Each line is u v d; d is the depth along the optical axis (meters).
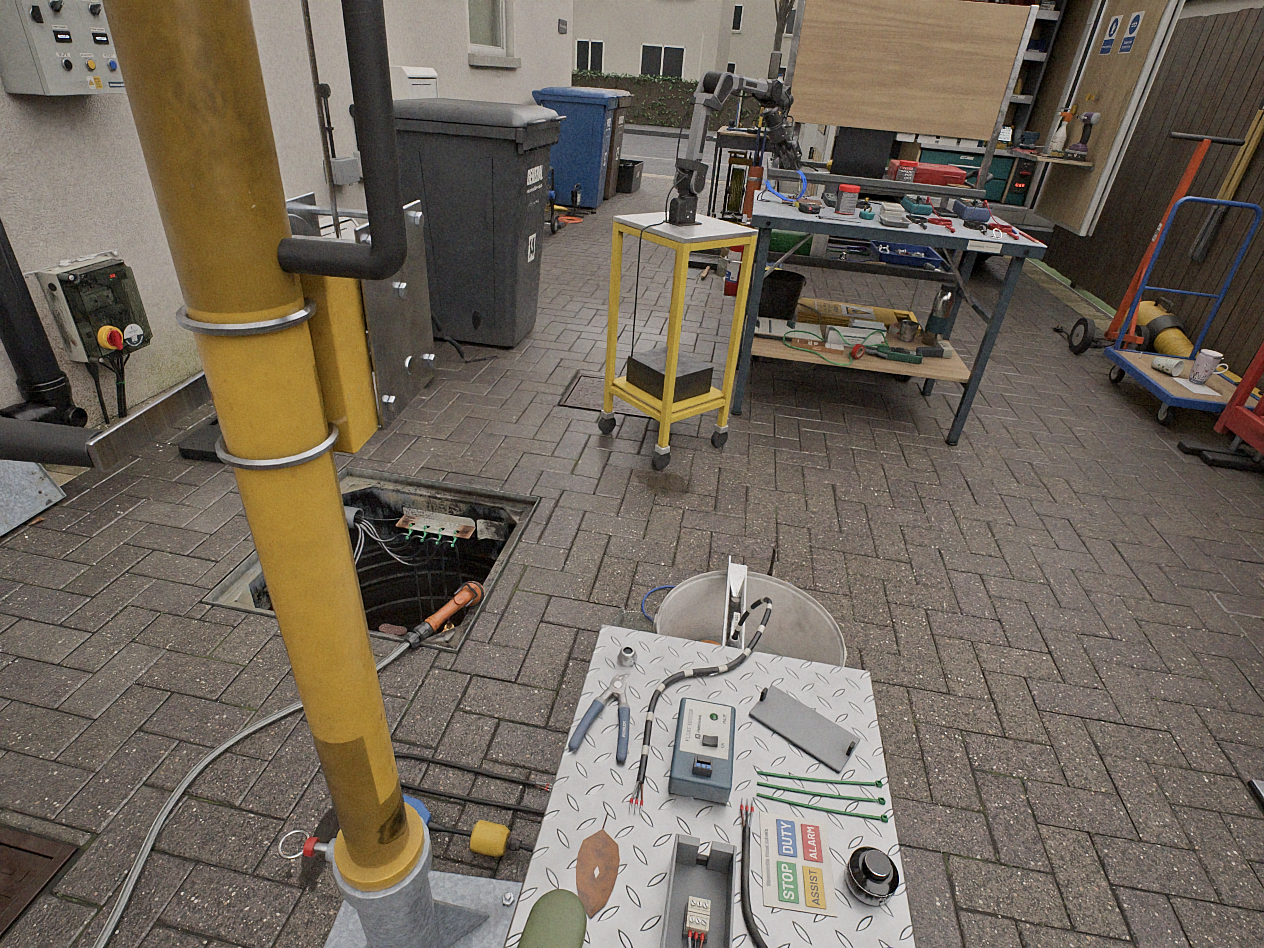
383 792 0.704
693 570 1.867
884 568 1.931
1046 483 2.428
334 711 0.611
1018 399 3.101
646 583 1.803
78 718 1.319
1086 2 4.343
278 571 0.520
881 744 0.817
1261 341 3.168
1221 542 2.168
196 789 1.212
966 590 1.869
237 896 1.063
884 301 4.393
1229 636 1.770
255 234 0.396
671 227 2.022
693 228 2.033
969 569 1.951
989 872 1.183
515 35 5.596
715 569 1.874
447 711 1.404
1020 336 3.952
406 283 0.576
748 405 2.831
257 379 0.435
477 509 2.145
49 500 1.898
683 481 2.267
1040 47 4.626
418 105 2.624
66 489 1.982
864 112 2.659
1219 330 3.462
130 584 1.657
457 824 1.197
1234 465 2.626
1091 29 4.052
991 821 1.269
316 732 0.632
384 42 0.353
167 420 0.499
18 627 1.510
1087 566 2.003
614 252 2.167
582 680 1.501
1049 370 3.478
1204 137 3.081
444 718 1.388
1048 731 1.463
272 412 0.450
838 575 1.887
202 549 1.793
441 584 2.550
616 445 2.450
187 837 1.137
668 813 0.722
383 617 2.554
